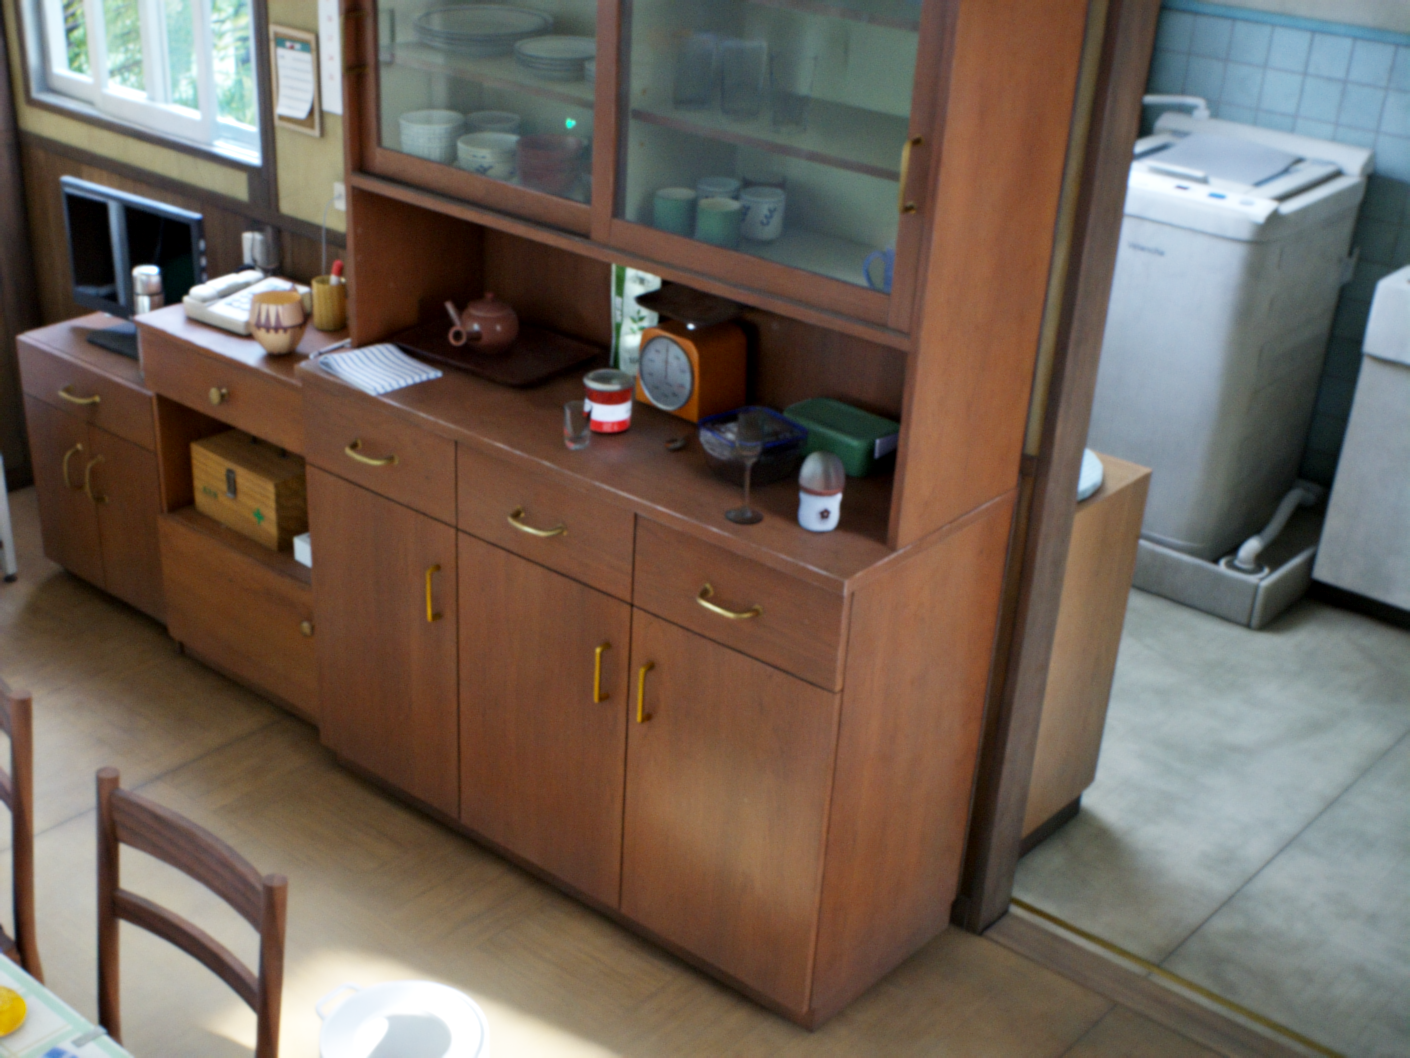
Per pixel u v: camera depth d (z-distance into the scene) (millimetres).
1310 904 3684
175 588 4327
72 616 4605
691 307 3347
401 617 3649
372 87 3406
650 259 3064
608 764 3382
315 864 3734
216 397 3890
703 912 3347
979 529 3110
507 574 3387
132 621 4589
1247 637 4630
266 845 3787
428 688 3670
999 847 3505
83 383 4341
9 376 5095
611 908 3588
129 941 3512
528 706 3479
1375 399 4479
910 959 3511
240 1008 3353
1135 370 4670
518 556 3351
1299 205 4417
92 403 4345
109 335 4451
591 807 3457
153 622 4587
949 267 2748
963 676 3260
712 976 3457
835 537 2969
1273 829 3907
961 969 3489
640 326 3513
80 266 4462
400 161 3424
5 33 4732
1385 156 4721
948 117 2606
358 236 3558
